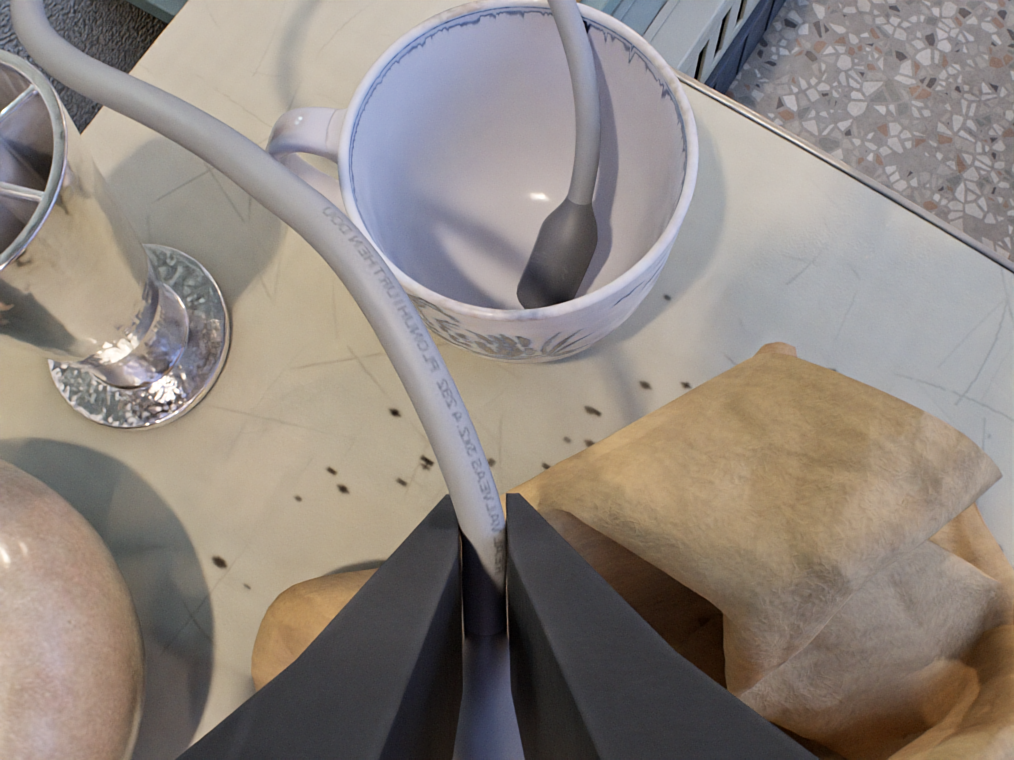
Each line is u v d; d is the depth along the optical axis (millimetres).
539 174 245
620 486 164
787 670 179
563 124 233
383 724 80
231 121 267
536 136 238
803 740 191
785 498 156
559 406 245
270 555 239
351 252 112
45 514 195
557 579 103
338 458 244
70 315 189
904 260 251
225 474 244
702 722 80
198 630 236
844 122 1132
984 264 250
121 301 203
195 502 243
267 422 247
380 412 247
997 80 1140
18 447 248
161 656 235
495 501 114
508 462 243
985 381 243
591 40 203
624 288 185
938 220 253
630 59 200
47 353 203
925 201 1107
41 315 181
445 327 200
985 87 1138
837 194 256
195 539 241
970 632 182
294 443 246
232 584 238
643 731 79
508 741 127
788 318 249
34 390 251
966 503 159
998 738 156
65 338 196
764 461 161
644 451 168
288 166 216
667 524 159
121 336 213
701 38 873
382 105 203
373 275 111
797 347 247
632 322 250
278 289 255
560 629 94
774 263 252
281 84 269
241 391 249
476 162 241
